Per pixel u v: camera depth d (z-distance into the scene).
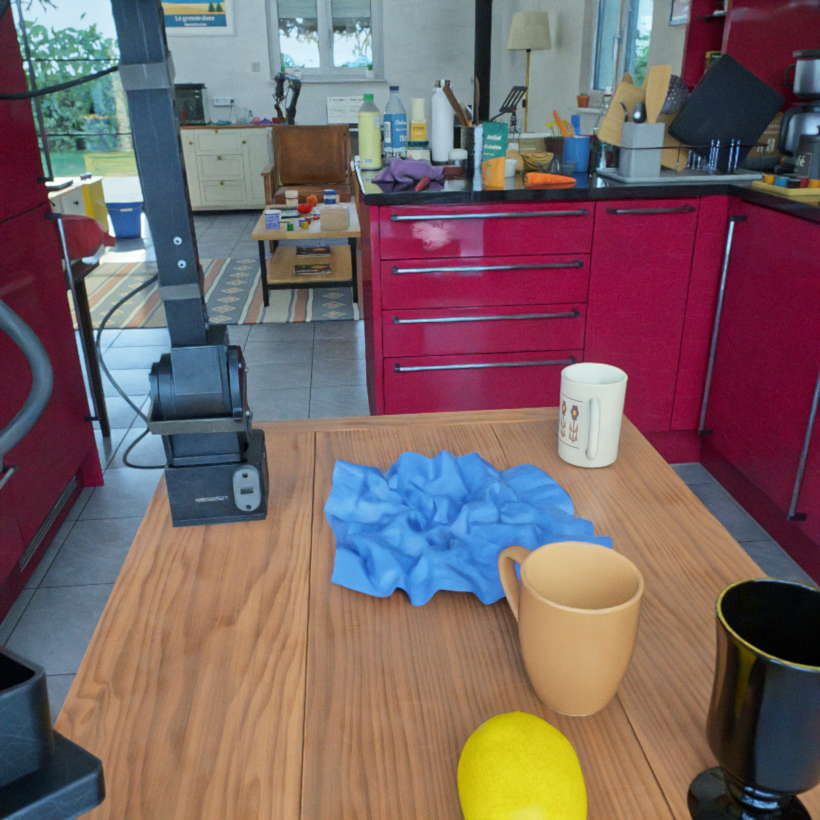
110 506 2.363
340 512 0.770
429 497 0.800
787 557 2.064
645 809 0.483
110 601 0.685
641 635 0.634
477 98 2.591
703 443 2.521
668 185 2.114
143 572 0.725
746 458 2.146
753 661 0.400
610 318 2.272
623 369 2.341
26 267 1.955
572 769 0.440
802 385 1.866
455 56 7.529
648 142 2.142
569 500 0.809
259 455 0.799
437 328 2.235
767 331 2.008
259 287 4.845
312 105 7.582
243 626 0.651
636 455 0.935
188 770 0.515
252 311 4.339
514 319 2.246
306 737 0.540
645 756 0.523
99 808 0.489
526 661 0.552
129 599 0.687
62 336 2.183
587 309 2.256
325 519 0.808
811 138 1.994
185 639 0.637
